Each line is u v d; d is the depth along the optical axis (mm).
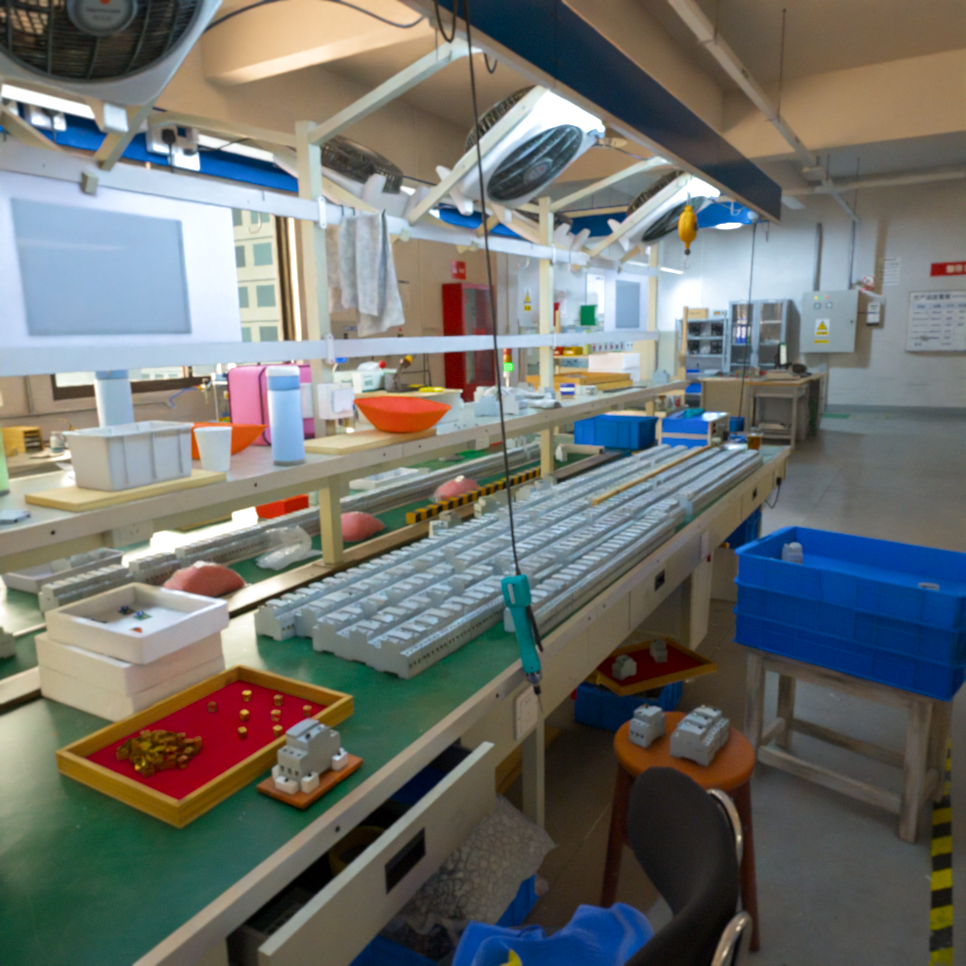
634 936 901
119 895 853
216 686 1329
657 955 697
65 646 1275
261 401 1898
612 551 1916
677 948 703
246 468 1613
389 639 1398
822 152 7125
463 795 1169
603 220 4153
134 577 1914
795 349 12464
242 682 1360
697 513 2561
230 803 1018
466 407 2843
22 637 1607
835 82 6822
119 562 2057
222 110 5616
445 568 1803
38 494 1302
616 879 1729
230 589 1865
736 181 2907
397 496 2771
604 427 4033
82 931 802
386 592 1663
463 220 3684
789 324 12384
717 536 2774
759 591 2202
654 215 3123
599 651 1819
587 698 2647
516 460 3547
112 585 1818
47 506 1273
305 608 1557
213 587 1833
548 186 8508
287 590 1853
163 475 1385
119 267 1420
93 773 1050
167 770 1087
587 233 3545
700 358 13270
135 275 1450
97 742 1142
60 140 2000
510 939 918
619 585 1850
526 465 3554
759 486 3384
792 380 8801
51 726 1232
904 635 1944
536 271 10126
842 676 2081
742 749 1617
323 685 1356
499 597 1651
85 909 833
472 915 1540
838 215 11805
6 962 764
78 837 955
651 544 2123
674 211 3339
